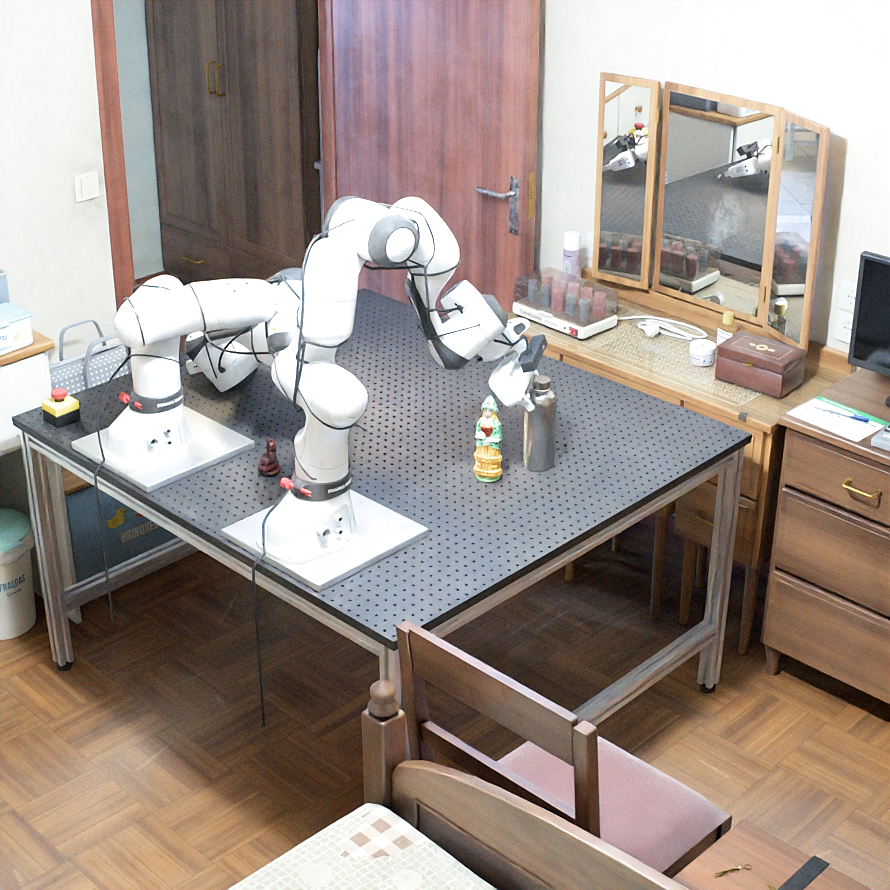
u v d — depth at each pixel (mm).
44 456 3733
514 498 3317
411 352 4035
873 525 3549
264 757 3686
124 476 3388
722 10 3903
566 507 3281
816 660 3805
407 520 3195
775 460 3786
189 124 6042
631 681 3602
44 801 3522
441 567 3060
